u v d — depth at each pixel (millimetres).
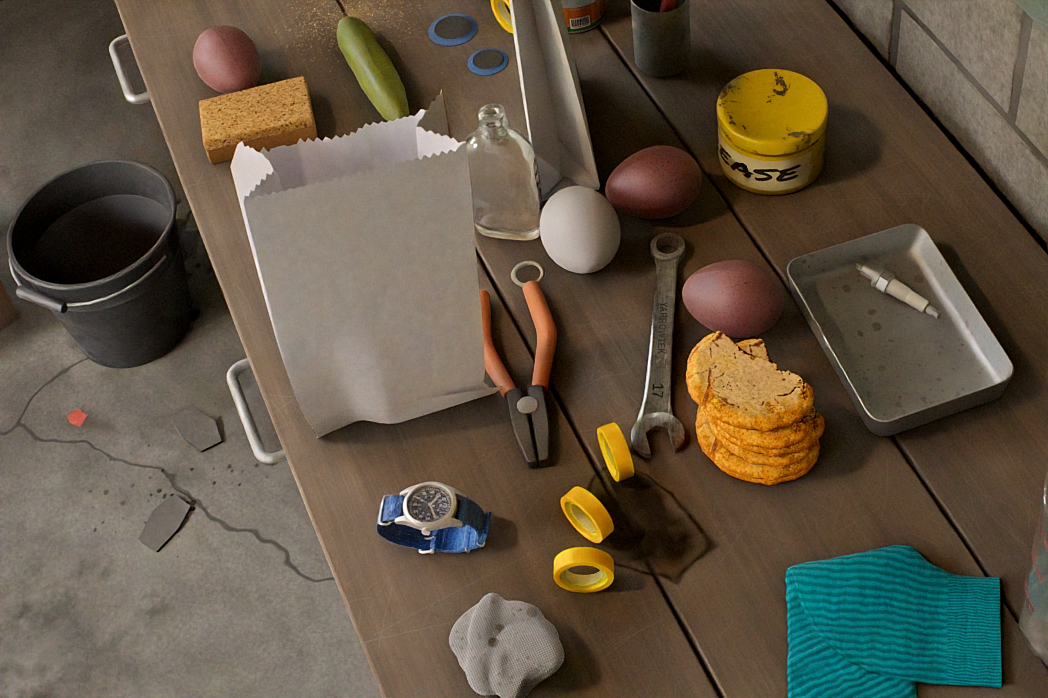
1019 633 1039
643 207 1279
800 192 1314
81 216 2407
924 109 1407
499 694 1033
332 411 1179
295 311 1070
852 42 1426
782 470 1120
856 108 1371
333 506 1165
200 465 2268
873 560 1068
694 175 1277
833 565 1072
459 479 1169
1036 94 1211
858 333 1211
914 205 1292
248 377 2362
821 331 1182
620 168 1286
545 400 1206
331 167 1039
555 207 1251
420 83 1449
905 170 1318
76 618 2125
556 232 1243
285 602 2110
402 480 1173
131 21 1559
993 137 1305
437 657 1078
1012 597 1057
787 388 1105
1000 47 1239
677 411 1187
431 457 1184
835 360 1170
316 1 1544
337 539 1147
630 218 1315
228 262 1332
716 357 1126
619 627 1078
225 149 1398
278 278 1043
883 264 1252
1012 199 1313
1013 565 1072
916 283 1236
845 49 1421
